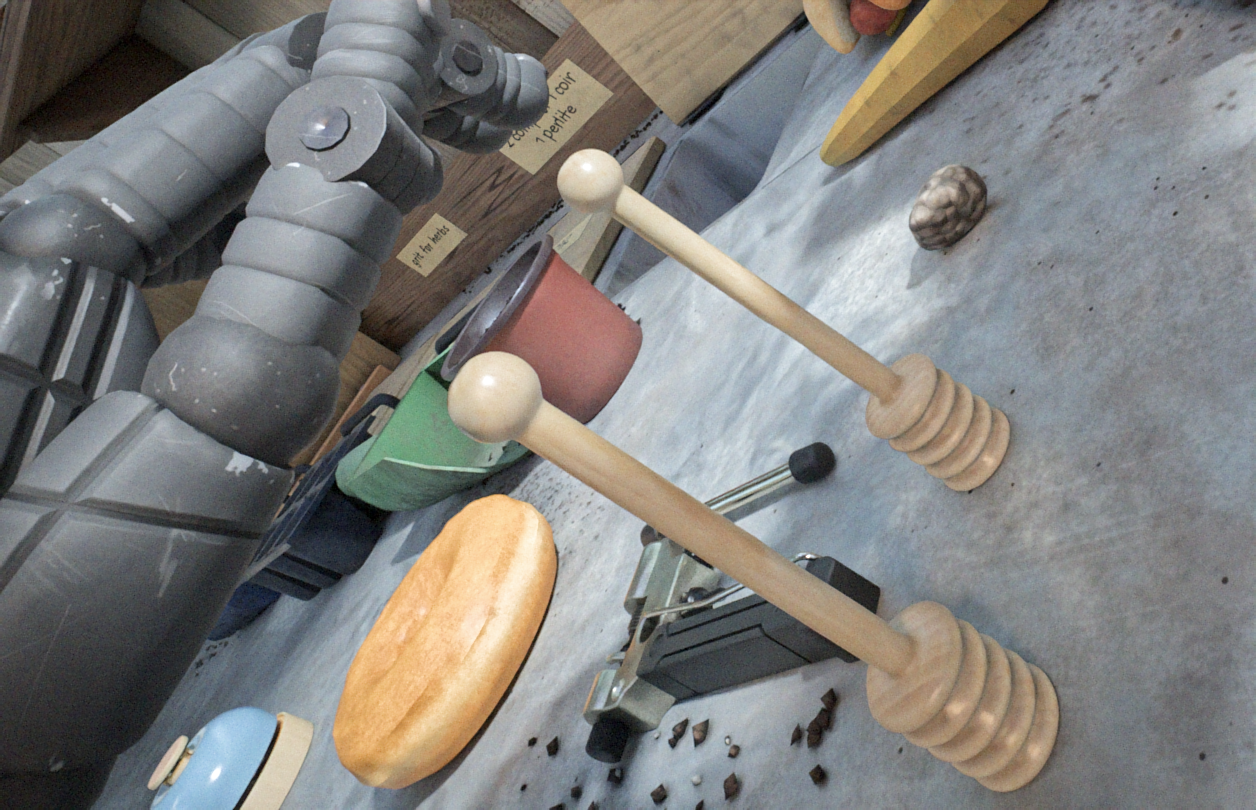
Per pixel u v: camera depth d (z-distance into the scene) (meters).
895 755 0.188
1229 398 0.179
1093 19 0.317
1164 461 0.181
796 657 0.223
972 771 0.161
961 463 0.214
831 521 0.254
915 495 0.233
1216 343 0.190
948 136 0.348
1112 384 0.205
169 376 0.103
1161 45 0.274
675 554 0.285
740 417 0.337
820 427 0.290
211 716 0.733
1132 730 0.153
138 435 0.098
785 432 0.305
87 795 0.096
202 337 0.105
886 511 0.238
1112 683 0.161
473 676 0.328
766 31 0.653
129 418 0.099
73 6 0.876
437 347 0.699
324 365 0.110
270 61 0.128
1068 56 0.314
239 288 0.108
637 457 0.389
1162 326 0.204
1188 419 0.183
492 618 0.336
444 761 0.335
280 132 0.116
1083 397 0.209
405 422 0.572
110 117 1.009
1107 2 0.317
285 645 0.686
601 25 0.711
